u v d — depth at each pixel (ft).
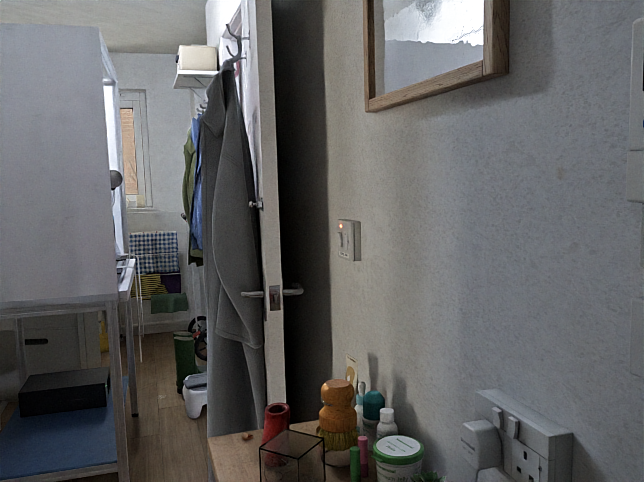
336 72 4.268
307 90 5.013
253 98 5.043
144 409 10.816
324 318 4.952
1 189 6.569
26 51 6.511
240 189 4.983
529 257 2.257
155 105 15.619
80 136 6.753
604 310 1.903
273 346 4.486
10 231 6.645
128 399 11.334
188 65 9.777
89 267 6.927
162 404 11.032
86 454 7.487
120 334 15.799
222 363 5.249
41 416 8.749
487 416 2.413
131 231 15.770
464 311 2.747
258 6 4.186
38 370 11.280
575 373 2.052
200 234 10.022
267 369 4.883
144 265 14.868
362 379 4.146
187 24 12.652
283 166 6.022
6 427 8.389
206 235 5.254
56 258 6.810
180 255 16.233
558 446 2.065
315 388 5.368
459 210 2.734
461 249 2.738
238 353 5.355
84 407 8.964
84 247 6.882
